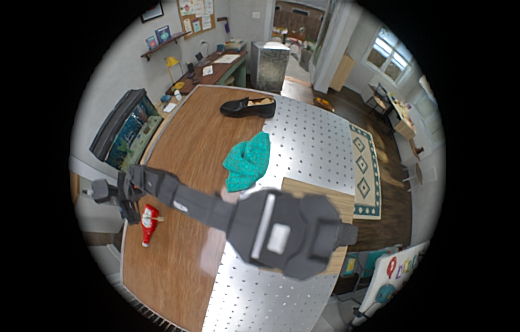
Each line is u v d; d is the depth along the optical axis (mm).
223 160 544
